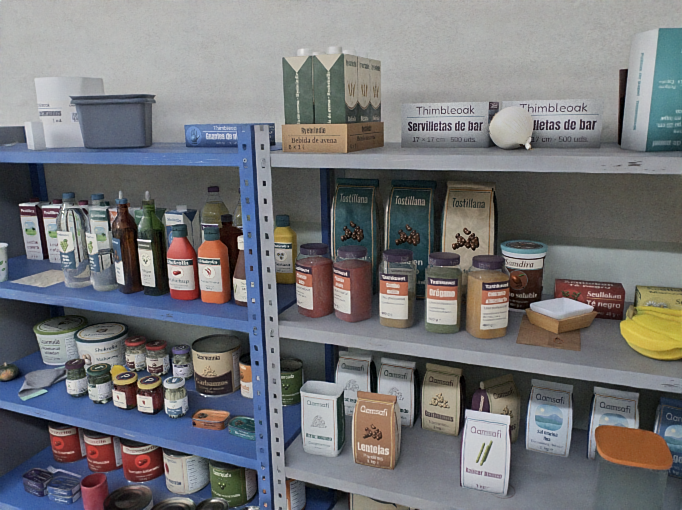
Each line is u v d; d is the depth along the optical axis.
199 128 1.541
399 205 1.474
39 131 1.564
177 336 2.069
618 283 1.380
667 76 1.030
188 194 1.907
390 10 1.523
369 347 1.273
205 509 1.717
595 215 1.449
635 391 1.512
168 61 1.817
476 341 1.230
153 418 1.687
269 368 1.387
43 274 1.828
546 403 1.445
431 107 1.300
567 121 1.200
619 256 1.450
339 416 1.453
